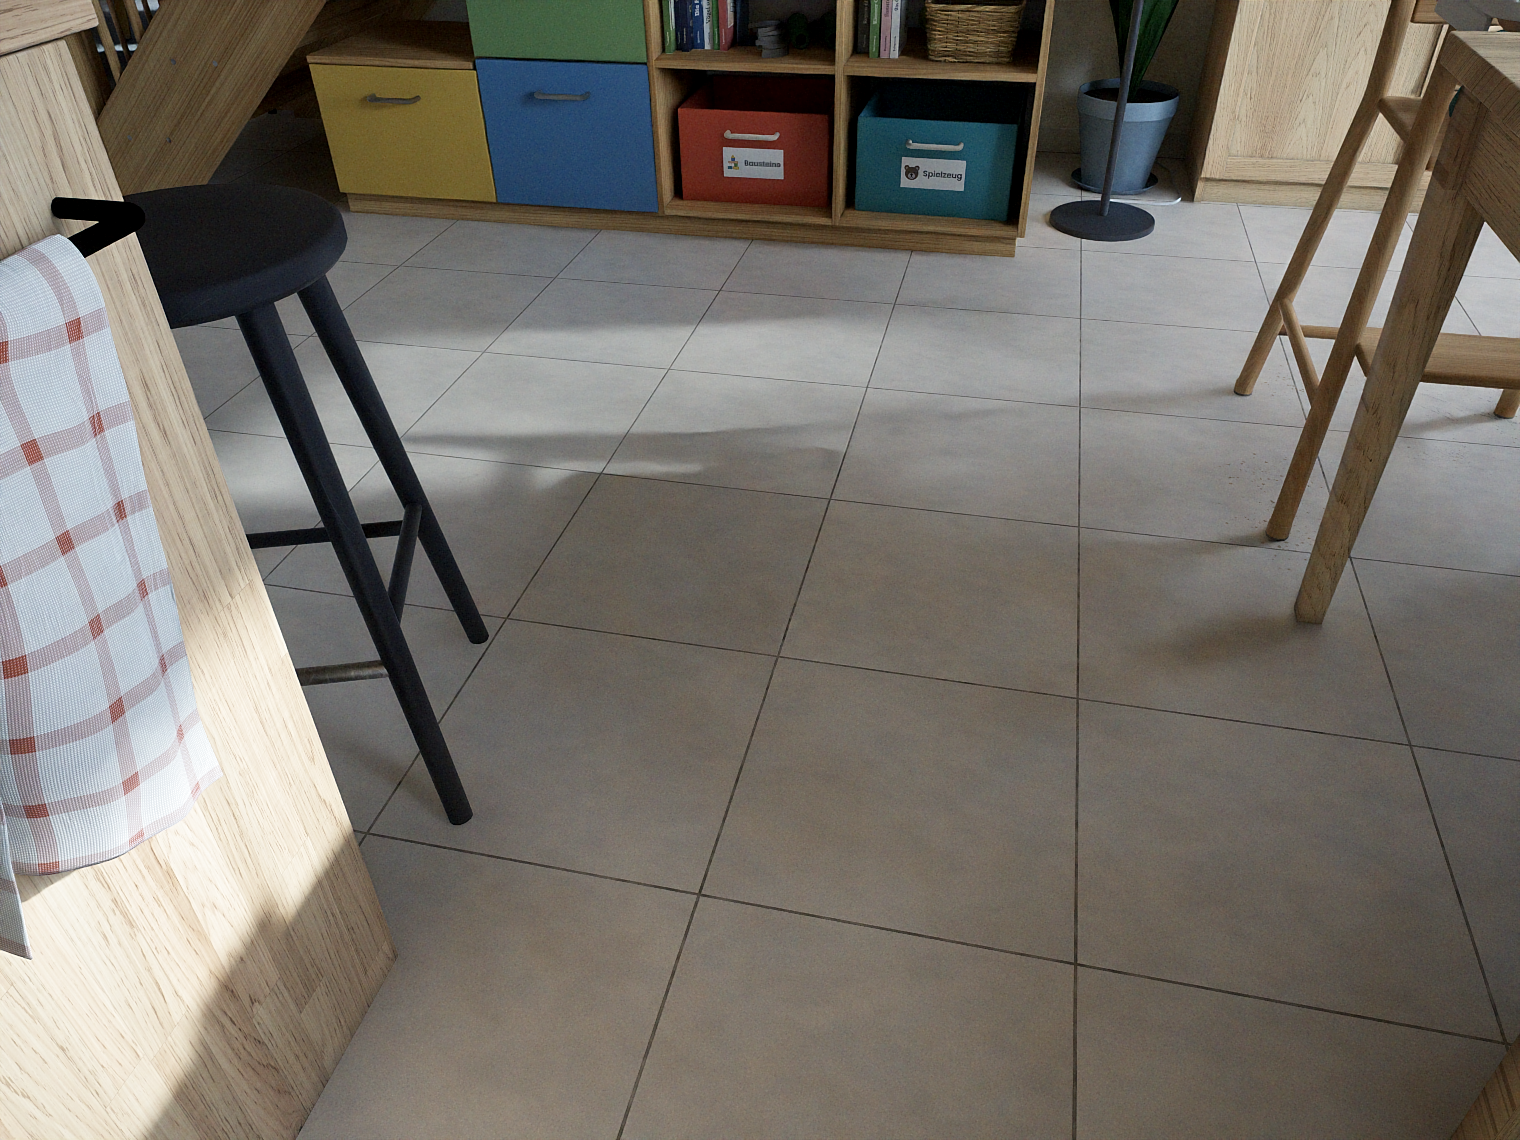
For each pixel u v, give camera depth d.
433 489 1.874
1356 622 1.558
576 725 1.420
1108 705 1.434
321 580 1.675
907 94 2.826
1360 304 1.522
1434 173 1.222
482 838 1.276
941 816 1.291
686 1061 1.057
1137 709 1.427
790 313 2.421
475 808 1.312
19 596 0.538
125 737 0.617
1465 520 1.752
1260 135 2.804
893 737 1.394
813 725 1.413
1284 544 1.709
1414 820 1.275
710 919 1.184
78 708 0.582
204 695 0.808
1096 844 1.255
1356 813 1.285
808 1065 1.052
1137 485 1.849
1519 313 2.360
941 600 1.612
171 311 0.919
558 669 1.506
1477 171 1.146
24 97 0.605
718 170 2.727
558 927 1.179
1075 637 1.542
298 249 0.990
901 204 2.672
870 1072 1.046
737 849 1.258
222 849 0.850
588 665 1.512
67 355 0.567
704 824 1.288
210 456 0.783
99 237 0.590
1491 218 1.097
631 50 2.542
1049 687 1.462
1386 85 1.661
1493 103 1.027
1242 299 2.441
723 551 1.718
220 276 0.943
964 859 1.242
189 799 0.689
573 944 1.162
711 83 2.904
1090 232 2.736
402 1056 1.066
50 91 0.620
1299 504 1.687
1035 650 1.521
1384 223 1.469
